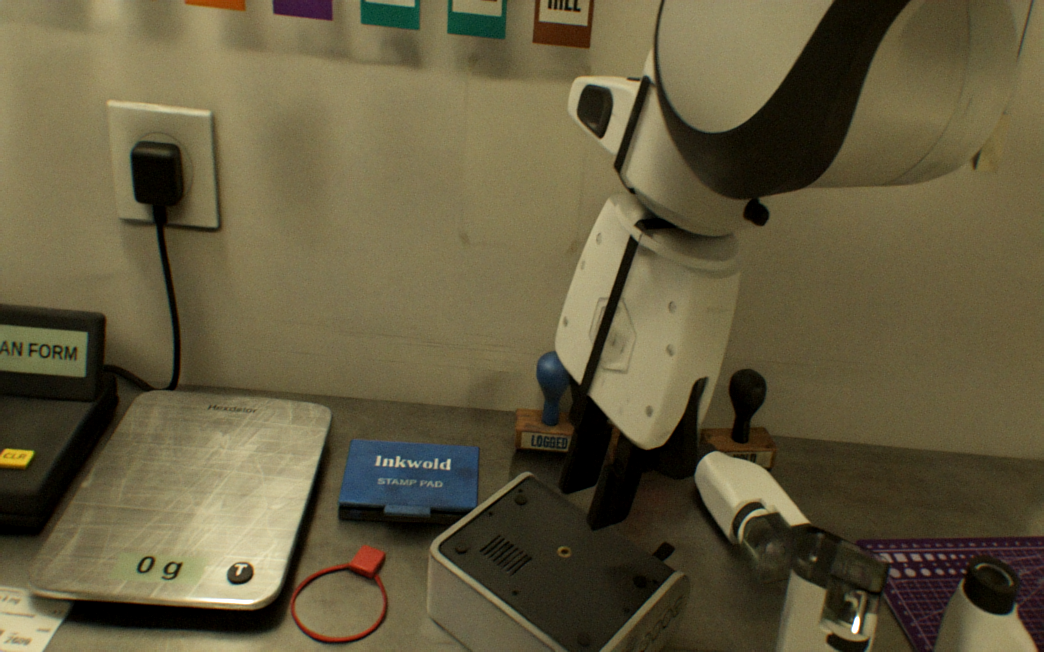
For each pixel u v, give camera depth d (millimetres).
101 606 668
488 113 805
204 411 826
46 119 809
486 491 802
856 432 917
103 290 865
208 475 758
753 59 367
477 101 801
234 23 779
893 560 775
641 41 783
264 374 896
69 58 791
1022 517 844
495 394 903
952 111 420
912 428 915
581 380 605
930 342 882
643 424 566
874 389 900
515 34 781
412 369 894
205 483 750
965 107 426
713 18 376
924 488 864
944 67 405
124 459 765
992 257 851
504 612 629
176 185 798
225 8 735
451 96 800
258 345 885
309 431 815
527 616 629
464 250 850
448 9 732
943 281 860
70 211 838
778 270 856
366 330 879
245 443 795
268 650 649
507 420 888
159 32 782
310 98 801
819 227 841
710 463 802
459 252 851
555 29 738
